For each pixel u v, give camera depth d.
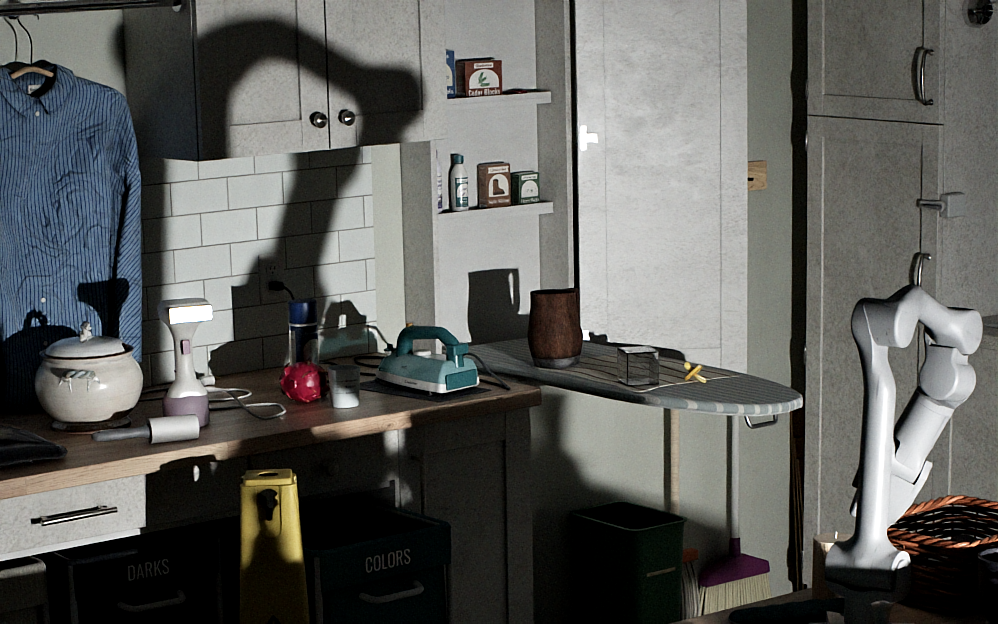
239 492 4.715
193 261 5.235
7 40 4.865
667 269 5.700
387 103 5.069
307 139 4.962
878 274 5.953
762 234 6.238
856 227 5.988
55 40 4.929
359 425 4.798
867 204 5.938
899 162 5.814
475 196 5.643
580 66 5.544
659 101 5.583
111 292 5.048
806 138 6.063
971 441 5.788
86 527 4.528
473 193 5.638
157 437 4.610
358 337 5.540
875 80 5.827
